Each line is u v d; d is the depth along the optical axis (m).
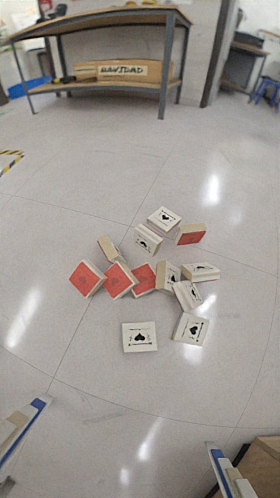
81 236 0.553
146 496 0.192
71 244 0.541
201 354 0.405
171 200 0.618
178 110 1.064
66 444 0.287
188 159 0.737
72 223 0.575
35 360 0.394
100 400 0.355
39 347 0.410
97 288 0.458
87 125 0.914
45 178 0.683
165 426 0.320
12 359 0.390
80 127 0.904
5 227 0.575
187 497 0.179
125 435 0.309
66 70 1.020
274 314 0.440
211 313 0.451
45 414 0.327
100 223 0.574
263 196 0.649
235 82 1.749
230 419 0.314
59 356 0.403
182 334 0.402
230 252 0.530
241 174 0.707
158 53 0.764
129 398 0.358
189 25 0.447
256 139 0.918
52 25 0.363
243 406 0.328
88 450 0.282
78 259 0.520
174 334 0.413
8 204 0.625
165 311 0.456
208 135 0.871
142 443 0.296
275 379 0.353
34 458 0.249
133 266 0.510
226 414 0.323
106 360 0.402
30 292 0.475
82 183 0.659
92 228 0.566
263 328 0.425
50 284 0.486
